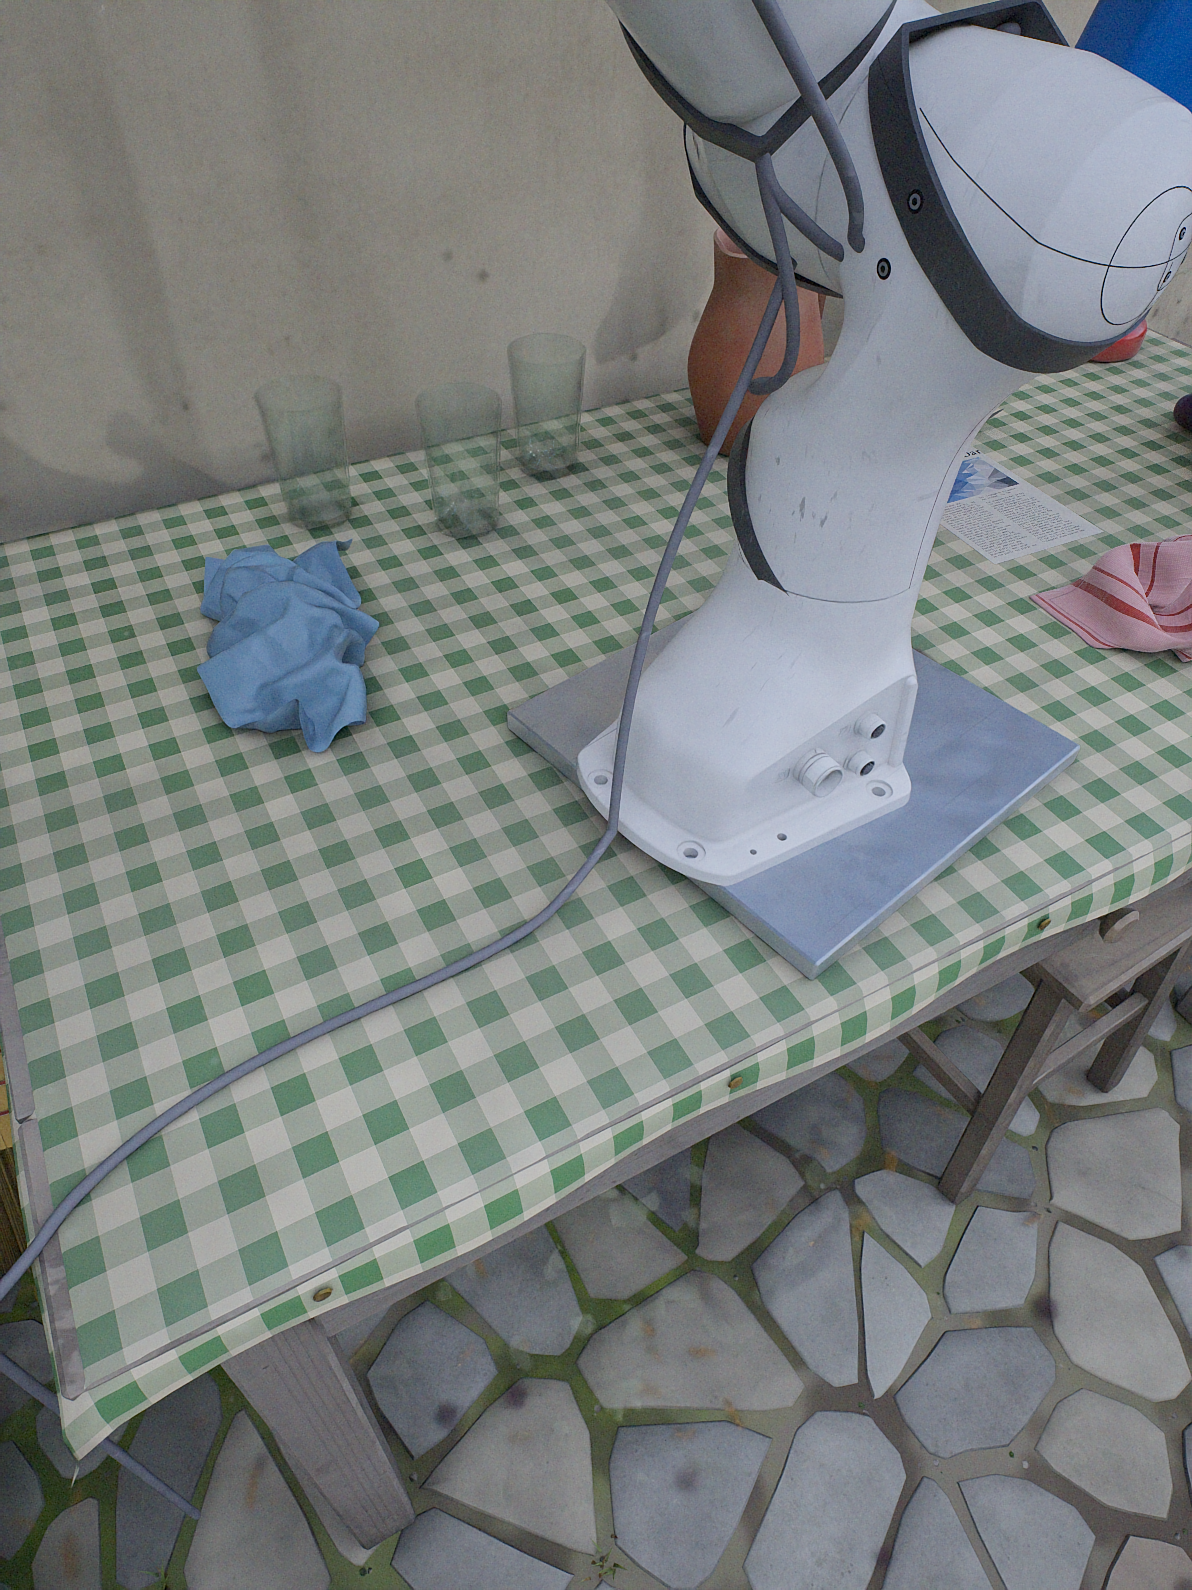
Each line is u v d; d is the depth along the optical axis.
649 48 0.365
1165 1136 1.317
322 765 0.687
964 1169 1.198
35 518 0.911
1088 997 0.928
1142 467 0.999
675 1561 0.998
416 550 0.872
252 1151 0.499
